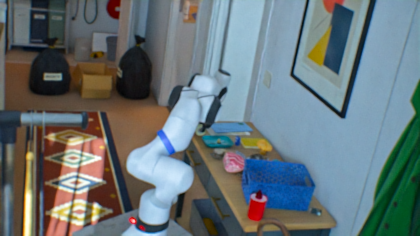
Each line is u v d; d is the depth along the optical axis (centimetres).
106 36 655.4
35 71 491.8
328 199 222.8
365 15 198.0
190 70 418.2
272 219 192.9
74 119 101.9
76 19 639.0
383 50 190.7
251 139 273.8
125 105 506.9
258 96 294.9
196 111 198.2
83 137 429.7
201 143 263.3
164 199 190.5
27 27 606.9
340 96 214.4
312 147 236.7
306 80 241.5
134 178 382.1
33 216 321.3
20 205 330.8
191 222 295.3
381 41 192.0
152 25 565.6
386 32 189.4
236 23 373.6
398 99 182.1
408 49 178.0
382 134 189.8
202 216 300.8
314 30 235.9
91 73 538.7
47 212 327.2
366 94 199.6
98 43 653.5
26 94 496.2
